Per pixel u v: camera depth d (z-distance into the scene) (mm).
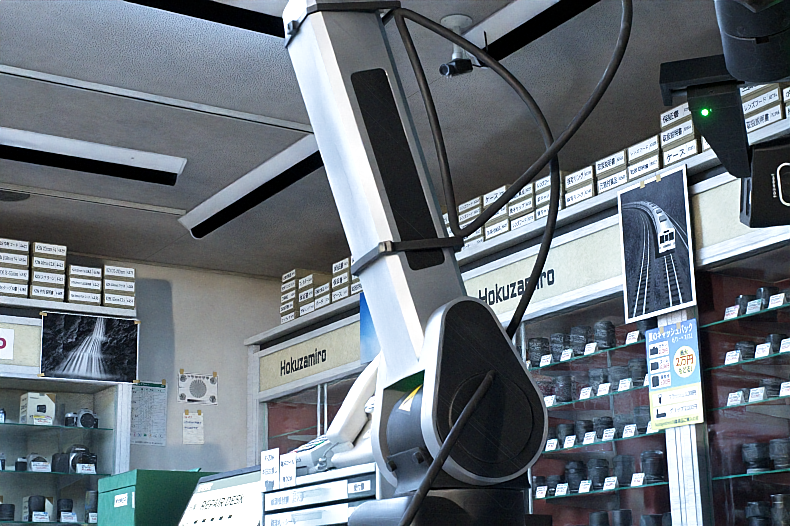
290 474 1938
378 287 673
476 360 634
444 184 665
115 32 3722
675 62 937
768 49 870
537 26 3566
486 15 3658
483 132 4566
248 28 3520
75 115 4340
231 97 4211
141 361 6053
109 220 5515
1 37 3740
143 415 5997
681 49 3908
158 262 6198
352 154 666
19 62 3913
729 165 962
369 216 664
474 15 3656
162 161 4741
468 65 3654
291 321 5837
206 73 4019
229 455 6181
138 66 3958
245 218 5523
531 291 655
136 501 2546
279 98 4227
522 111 4377
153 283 6174
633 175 4016
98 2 3536
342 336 5483
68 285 5452
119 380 5486
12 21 3640
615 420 4103
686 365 3718
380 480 1724
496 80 4114
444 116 4409
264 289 6485
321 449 1960
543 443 635
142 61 3922
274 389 5950
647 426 3999
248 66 3972
